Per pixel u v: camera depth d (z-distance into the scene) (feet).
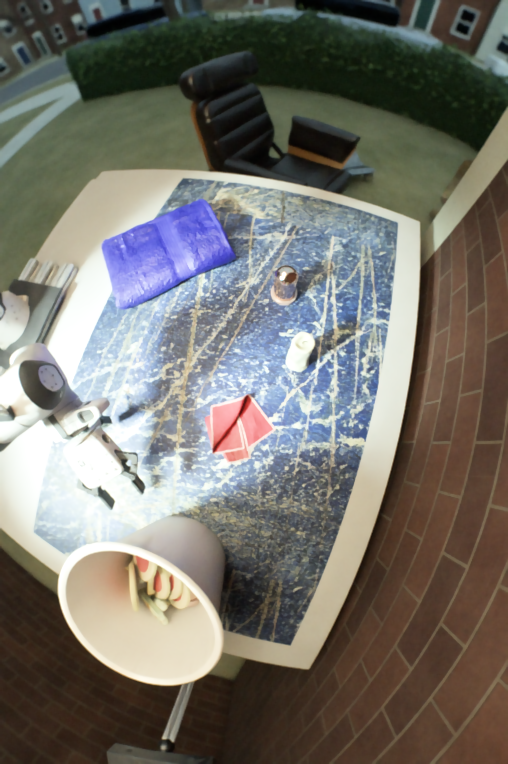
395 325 2.069
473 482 1.173
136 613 1.264
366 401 1.935
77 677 2.083
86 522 1.775
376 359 2.005
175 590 1.356
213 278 2.210
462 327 1.764
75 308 2.215
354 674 1.123
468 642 0.614
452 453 1.470
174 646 1.066
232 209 2.398
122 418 1.963
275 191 2.446
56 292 2.099
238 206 2.405
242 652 1.500
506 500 0.882
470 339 1.621
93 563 1.152
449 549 1.113
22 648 1.995
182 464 1.875
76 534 1.749
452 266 2.099
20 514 1.779
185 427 1.935
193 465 1.871
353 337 2.051
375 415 1.912
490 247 1.484
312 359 2.021
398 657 0.925
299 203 2.395
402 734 0.472
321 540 1.718
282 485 1.822
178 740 1.613
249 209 2.390
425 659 0.755
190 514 1.790
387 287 2.148
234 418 1.887
